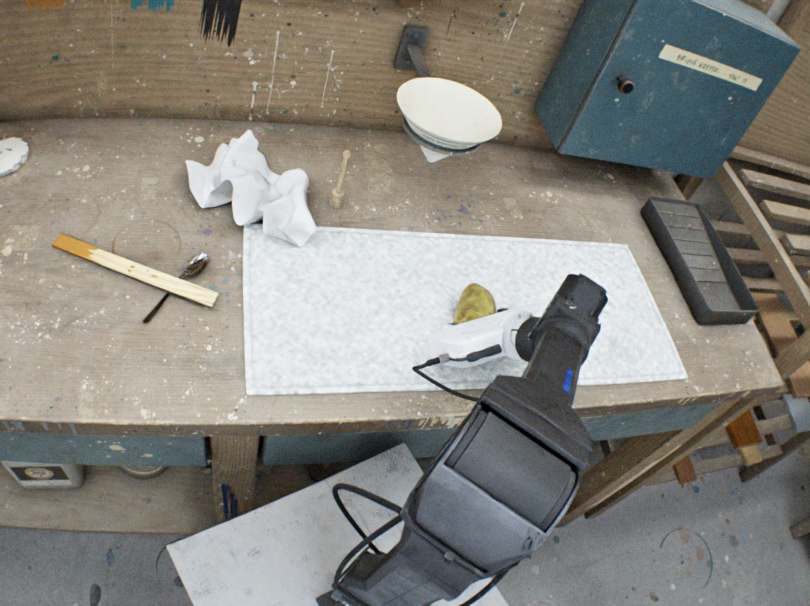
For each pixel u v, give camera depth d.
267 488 1.353
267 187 0.880
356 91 1.024
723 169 1.213
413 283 0.890
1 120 0.895
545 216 1.073
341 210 0.951
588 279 0.650
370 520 0.736
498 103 1.094
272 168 0.973
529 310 0.778
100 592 1.243
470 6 0.915
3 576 1.181
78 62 0.852
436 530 0.356
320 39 0.925
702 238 1.141
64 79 0.870
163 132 0.967
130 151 0.921
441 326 0.853
